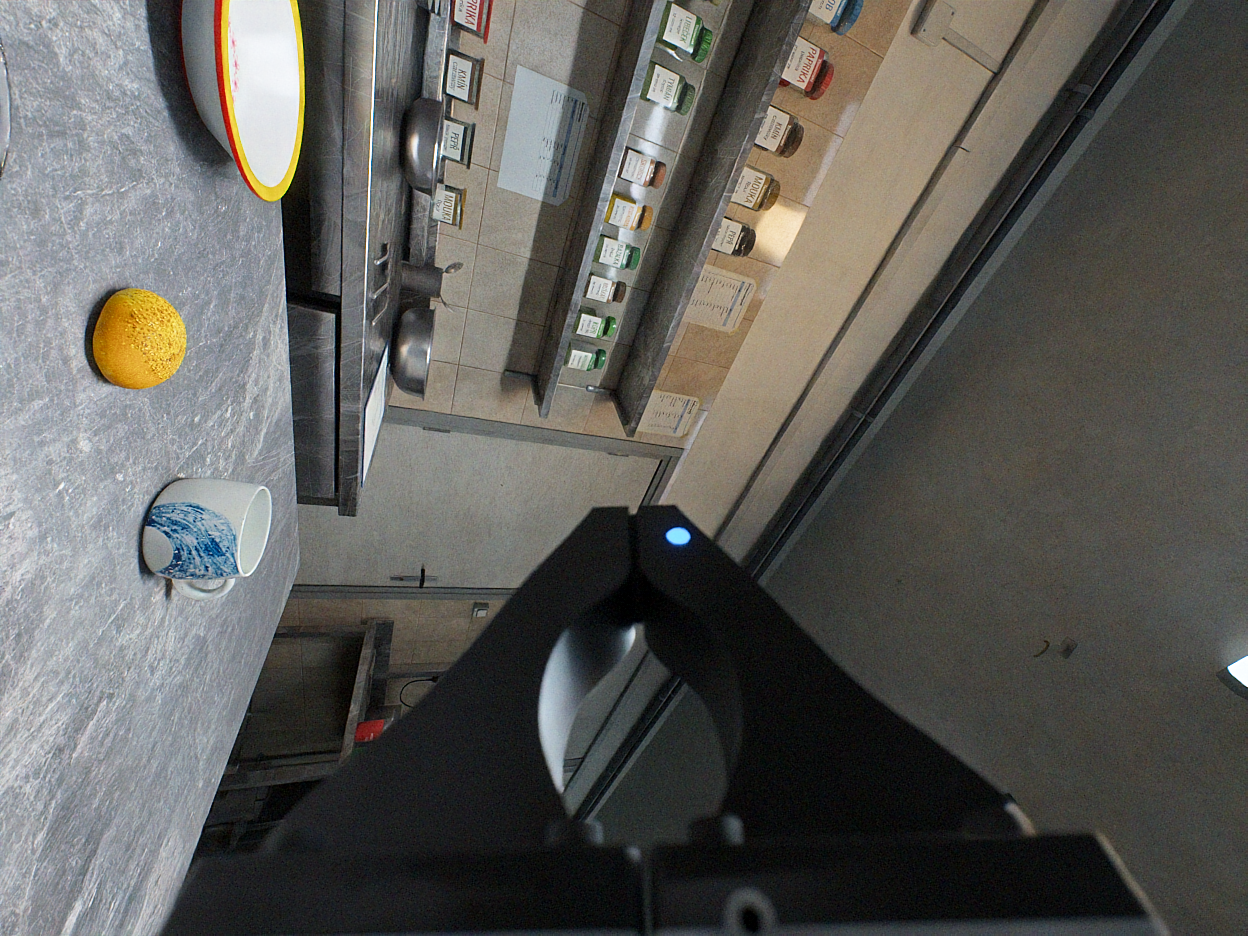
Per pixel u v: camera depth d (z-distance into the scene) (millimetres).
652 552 93
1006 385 1935
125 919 500
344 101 682
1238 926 1257
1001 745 1795
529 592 85
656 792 4019
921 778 57
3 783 315
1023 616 1782
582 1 1217
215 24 357
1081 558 1648
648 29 1102
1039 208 1897
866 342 2100
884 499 2382
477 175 1389
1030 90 1614
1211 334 1435
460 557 2313
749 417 2205
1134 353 1589
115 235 349
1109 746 1525
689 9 1276
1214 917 1294
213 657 638
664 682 3612
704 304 1803
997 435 1943
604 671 93
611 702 3607
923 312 2001
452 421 1840
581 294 1438
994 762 1809
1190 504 1430
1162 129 1595
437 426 1847
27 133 269
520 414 1906
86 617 374
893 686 2215
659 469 2259
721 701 80
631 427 1734
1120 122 1702
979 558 1946
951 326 2159
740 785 57
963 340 2119
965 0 1414
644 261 1653
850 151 1596
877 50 1435
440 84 1109
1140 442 1548
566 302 1497
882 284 1892
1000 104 1579
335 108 706
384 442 1844
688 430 2161
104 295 346
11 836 328
